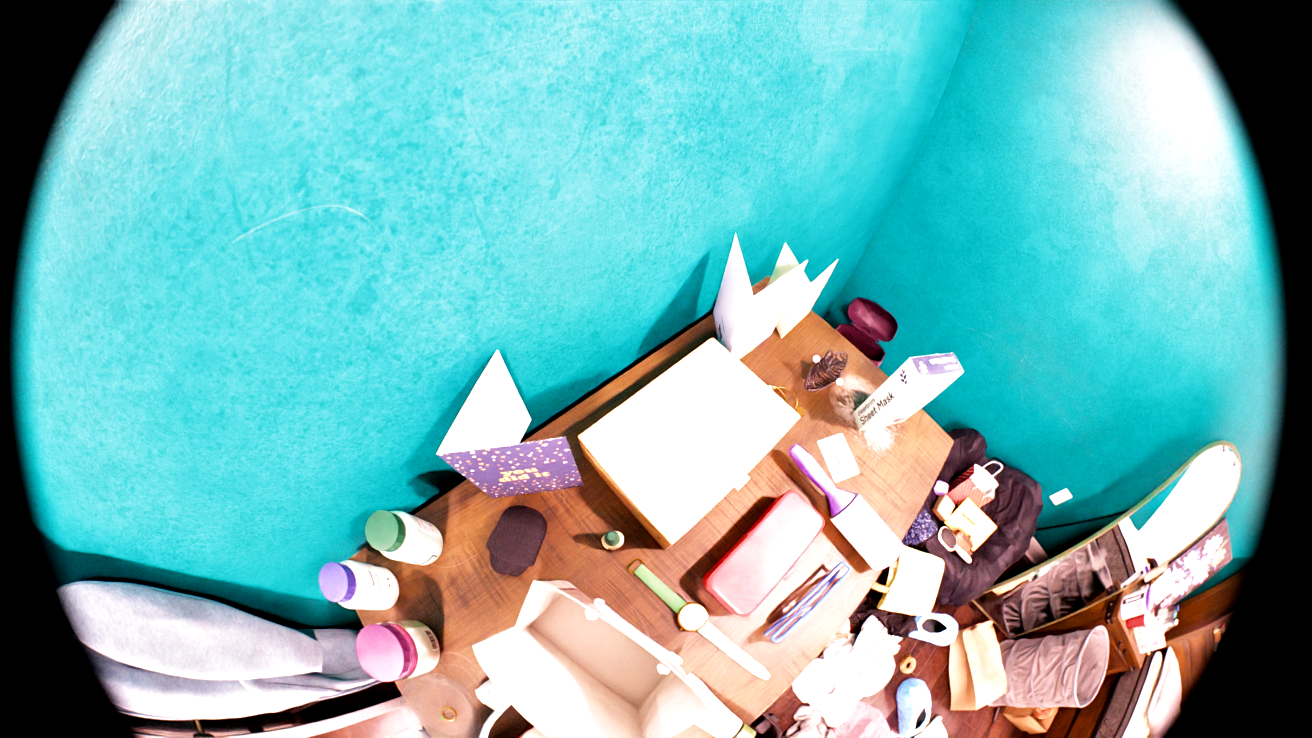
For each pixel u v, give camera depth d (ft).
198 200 0.335
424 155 0.680
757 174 1.654
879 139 2.418
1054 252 2.616
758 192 1.779
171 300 0.365
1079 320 2.599
